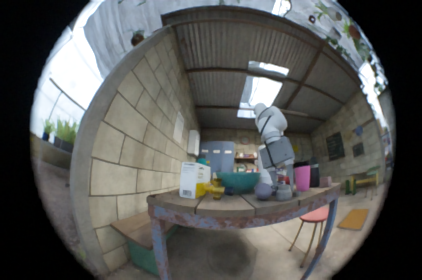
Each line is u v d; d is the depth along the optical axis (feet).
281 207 0.685
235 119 9.665
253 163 9.614
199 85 6.286
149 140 2.669
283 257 1.127
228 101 7.520
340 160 4.900
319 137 8.416
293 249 1.281
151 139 2.768
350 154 3.659
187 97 5.915
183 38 3.415
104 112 1.137
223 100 7.515
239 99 7.258
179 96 4.686
